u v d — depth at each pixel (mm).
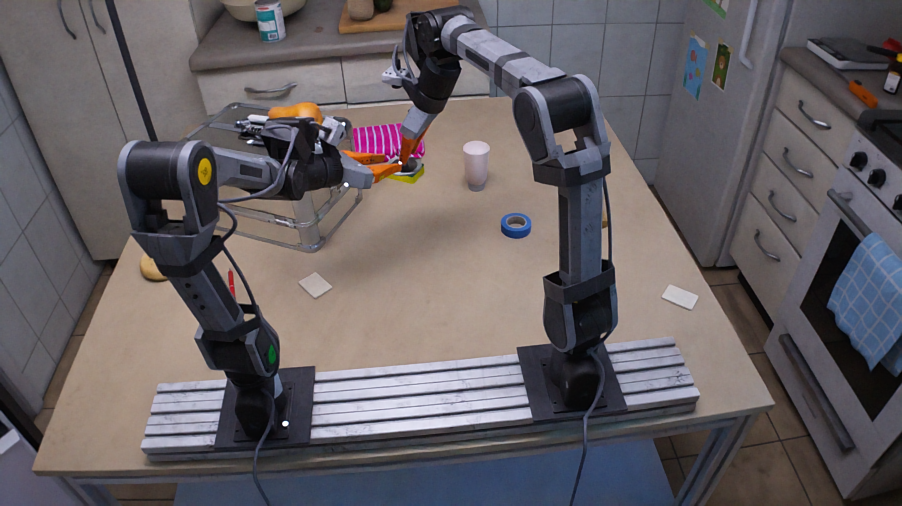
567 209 684
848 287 1265
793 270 1666
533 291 1076
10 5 1502
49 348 1849
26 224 1771
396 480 1326
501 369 891
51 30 1575
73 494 864
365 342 993
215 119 1208
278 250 1184
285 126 806
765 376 1790
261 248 1190
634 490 1285
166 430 813
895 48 1488
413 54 923
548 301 762
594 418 847
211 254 607
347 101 1734
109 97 1743
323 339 999
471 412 841
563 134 1510
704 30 1916
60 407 887
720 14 1792
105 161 1889
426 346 983
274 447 821
